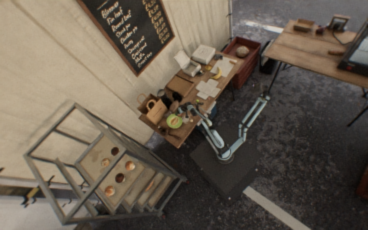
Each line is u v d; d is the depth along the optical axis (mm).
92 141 1743
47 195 1010
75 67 1303
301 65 1729
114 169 1438
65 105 1364
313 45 1798
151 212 1840
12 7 910
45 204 1647
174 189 2069
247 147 1495
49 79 1200
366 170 1774
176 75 2045
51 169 1533
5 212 1393
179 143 1682
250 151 1474
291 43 1879
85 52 1308
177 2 1723
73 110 1310
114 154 1437
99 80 1500
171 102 1904
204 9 2091
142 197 1711
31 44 1049
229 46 2596
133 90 1854
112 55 1481
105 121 1596
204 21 2197
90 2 1125
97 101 1564
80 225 1886
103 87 1562
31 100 1180
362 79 1520
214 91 1843
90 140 1717
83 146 1686
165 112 1859
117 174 1341
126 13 1339
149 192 1716
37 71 1128
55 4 1044
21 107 1158
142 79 1865
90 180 1444
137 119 2107
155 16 1550
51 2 1025
